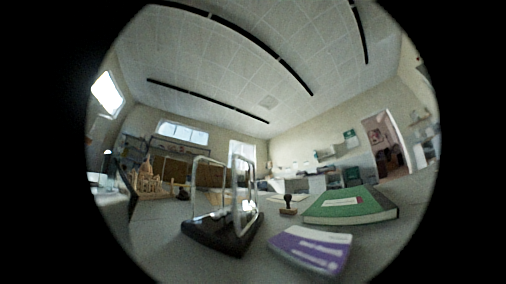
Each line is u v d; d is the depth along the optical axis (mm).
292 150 3925
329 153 2643
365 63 994
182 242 62
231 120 3503
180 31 585
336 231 90
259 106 2868
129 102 1077
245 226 137
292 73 1735
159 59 839
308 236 91
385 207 51
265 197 512
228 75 1778
